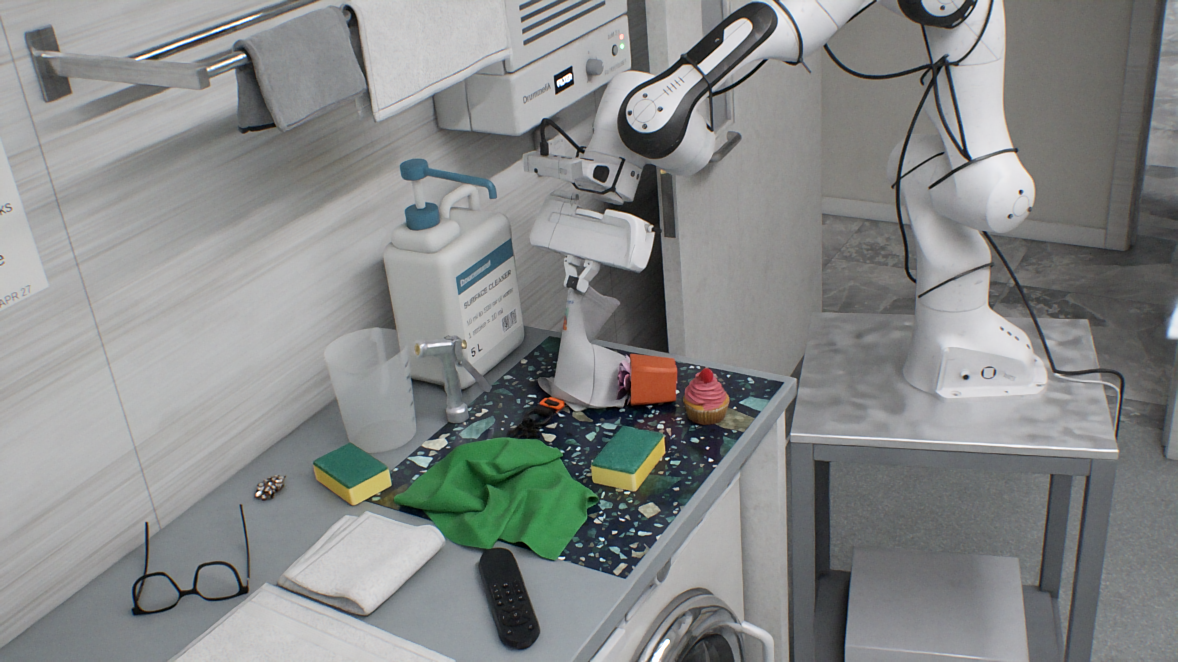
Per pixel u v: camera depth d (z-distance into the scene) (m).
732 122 2.590
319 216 1.820
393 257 1.831
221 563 1.487
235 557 1.581
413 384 1.937
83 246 1.474
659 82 1.643
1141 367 3.485
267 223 1.731
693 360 1.920
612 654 1.568
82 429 1.518
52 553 1.511
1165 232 4.239
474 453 1.691
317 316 1.854
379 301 1.975
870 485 3.112
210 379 1.688
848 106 4.422
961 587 2.266
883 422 1.909
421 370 1.910
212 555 1.589
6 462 1.433
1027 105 4.098
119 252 1.521
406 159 1.973
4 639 1.472
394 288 1.858
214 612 1.487
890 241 4.384
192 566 1.572
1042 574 2.368
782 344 3.130
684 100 1.628
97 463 1.546
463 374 1.877
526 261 2.335
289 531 1.620
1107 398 3.361
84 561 1.555
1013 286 3.992
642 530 1.548
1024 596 2.377
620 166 1.737
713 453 1.685
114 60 1.321
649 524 1.557
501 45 1.712
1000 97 1.764
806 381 2.039
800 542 2.000
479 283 1.862
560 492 1.590
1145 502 2.948
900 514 2.996
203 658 1.409
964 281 1.880
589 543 1.535
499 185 2.213
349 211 1.876
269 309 1.763
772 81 2.774
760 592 2.040
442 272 1.795
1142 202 4.476
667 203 2.376
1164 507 2.925
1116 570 2.746
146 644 1.447
